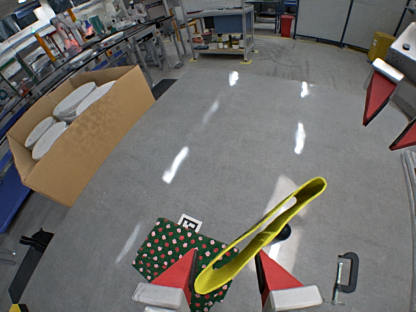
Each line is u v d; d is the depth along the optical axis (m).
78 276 0.373
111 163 0.619
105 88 0.837
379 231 0.311
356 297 0.244
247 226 0.406
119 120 0.765
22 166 0.546
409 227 0.284
